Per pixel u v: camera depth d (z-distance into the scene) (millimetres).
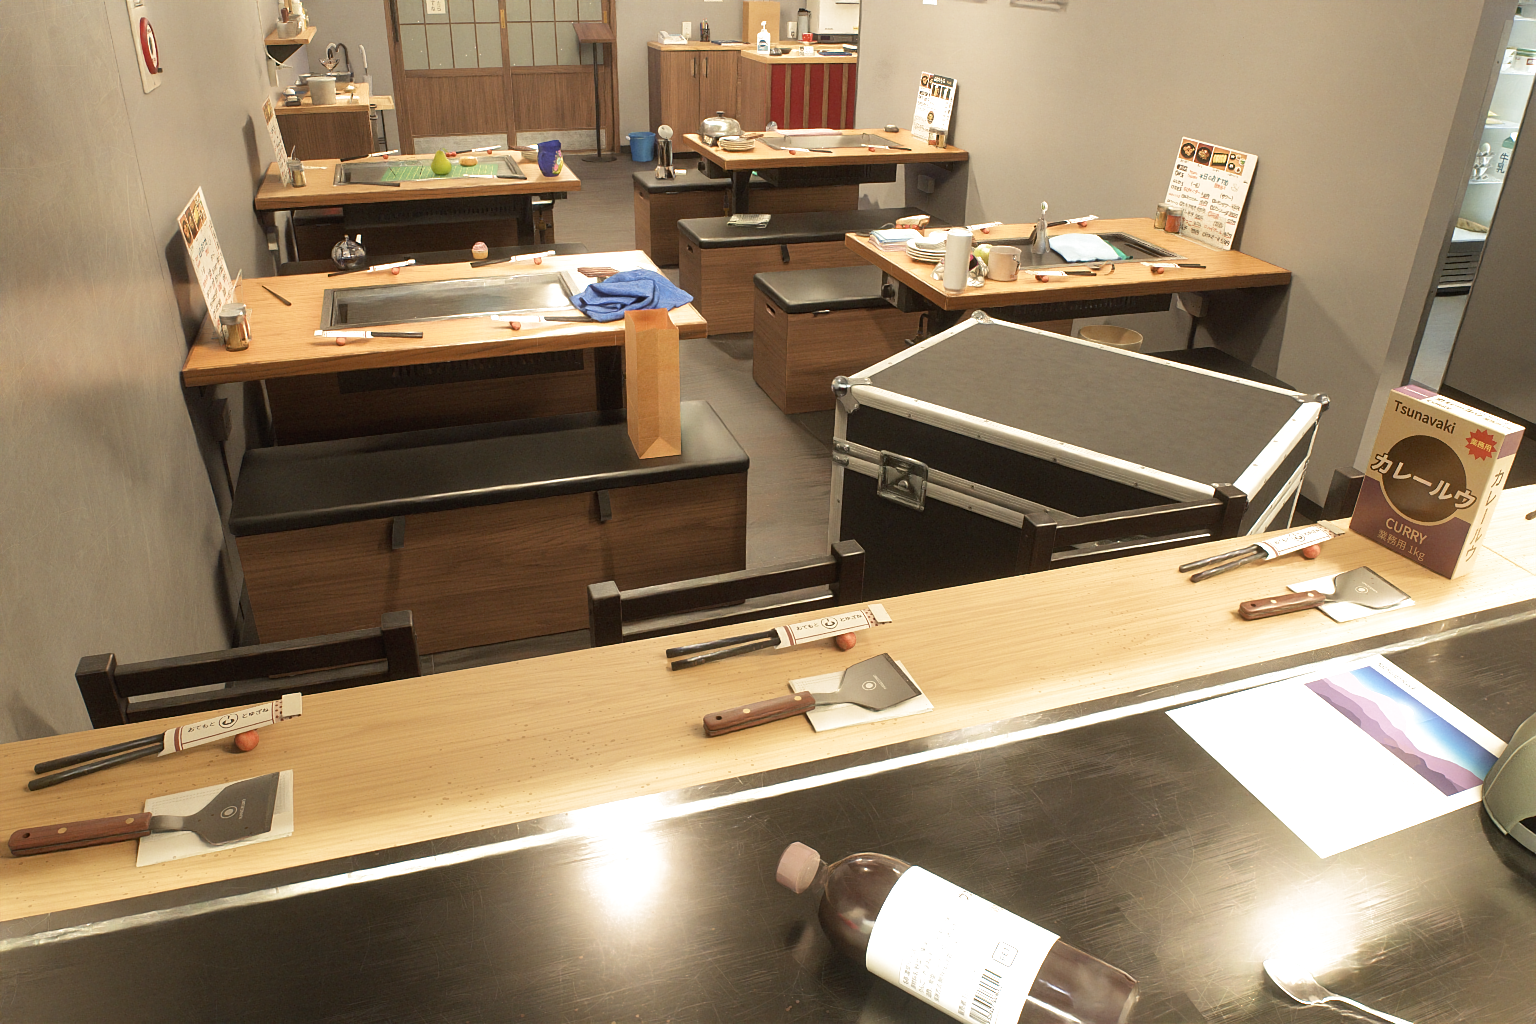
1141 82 3713
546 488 2445
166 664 1192
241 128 3736
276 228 4163
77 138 1728
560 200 7018
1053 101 4227
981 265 2960
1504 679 1115
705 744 1002
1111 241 3495
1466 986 772
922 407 2044
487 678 1084
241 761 964
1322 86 2976
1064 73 4131
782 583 1411
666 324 2570
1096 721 1047
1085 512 1905
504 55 8047
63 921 794
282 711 982
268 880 839
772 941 808
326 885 844
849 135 5206
